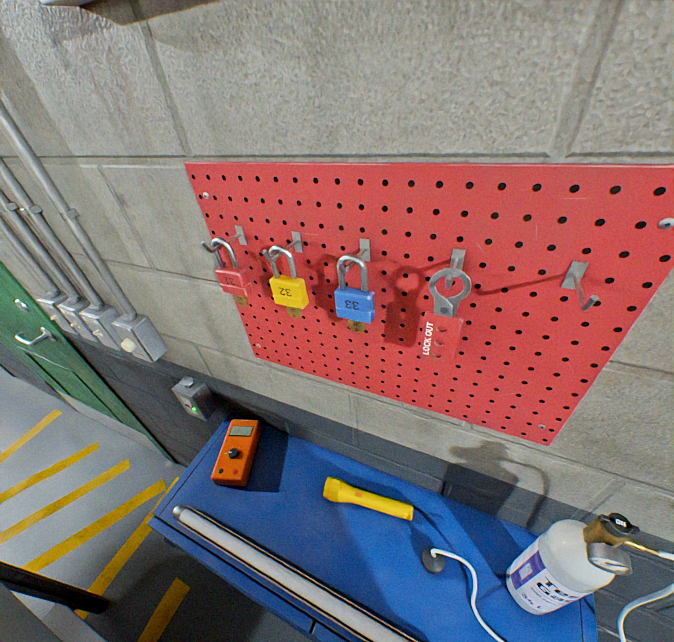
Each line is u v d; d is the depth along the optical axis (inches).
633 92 8.51
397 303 15.45
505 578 22.77
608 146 9.38
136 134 16.87
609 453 16.62
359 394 23.22
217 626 50.49
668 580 21.25
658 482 16.43
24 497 70.29
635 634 28.23
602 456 16.95
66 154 20.44
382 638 20.41
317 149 13.18
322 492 28.62
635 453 15.90
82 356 49.37
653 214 9.30
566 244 10.75
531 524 24.23
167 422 53.19
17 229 28.32
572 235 10.51
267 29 11.25
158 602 53.62
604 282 10.98
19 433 83.88
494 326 13.93
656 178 8.80
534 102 9.47
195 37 12.48
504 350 14.49
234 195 15.60
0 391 96.82
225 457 30.53
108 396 58.62
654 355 12.54
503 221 11.14
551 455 18.58
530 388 15.20
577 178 9.53
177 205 18.95
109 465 73.96
